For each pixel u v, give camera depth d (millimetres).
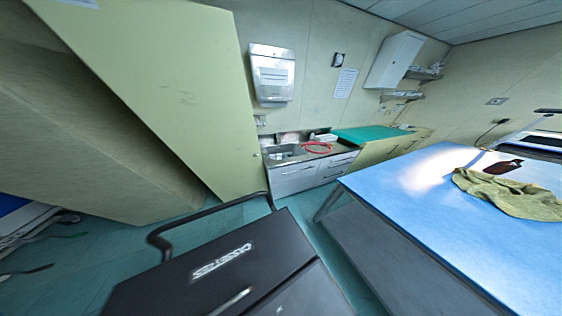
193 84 428
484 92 1132
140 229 985
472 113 1221
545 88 909
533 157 854
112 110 605
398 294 560
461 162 715
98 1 269
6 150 408
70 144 457
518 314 213
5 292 666
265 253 308
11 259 799
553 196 407
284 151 1223
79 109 479
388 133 1293
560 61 846
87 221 1041
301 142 1191
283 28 661
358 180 549
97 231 966
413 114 1633
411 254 704
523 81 970
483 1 657
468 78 1186
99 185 605
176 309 226
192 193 1077
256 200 1272
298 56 780
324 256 833
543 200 419
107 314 220
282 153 1226
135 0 284
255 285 256
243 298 239
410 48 894
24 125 384
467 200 449
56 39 475
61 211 1069
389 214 391
